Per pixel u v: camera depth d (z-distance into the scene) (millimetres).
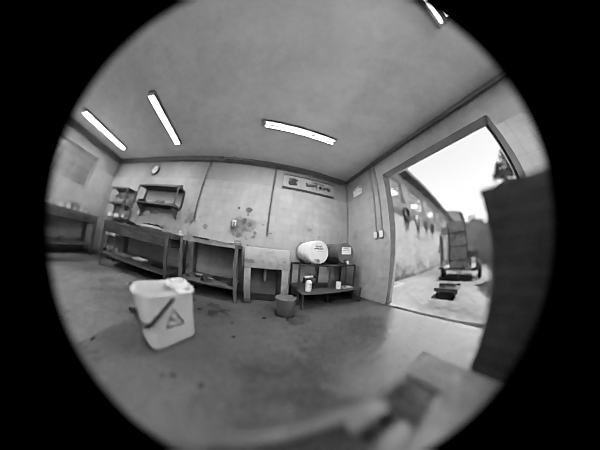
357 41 376
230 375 391
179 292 593
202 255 2013
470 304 701
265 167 2671
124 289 586
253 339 847
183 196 1973
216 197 2255
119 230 885
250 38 376
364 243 2473
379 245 2087
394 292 2265
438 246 5563
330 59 621
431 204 5900
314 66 726
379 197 2179
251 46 459
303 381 441
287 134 1907
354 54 514
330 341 907
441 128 810
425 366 241
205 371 349
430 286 2073
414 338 650
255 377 428
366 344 781
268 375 466
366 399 195
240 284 2168
